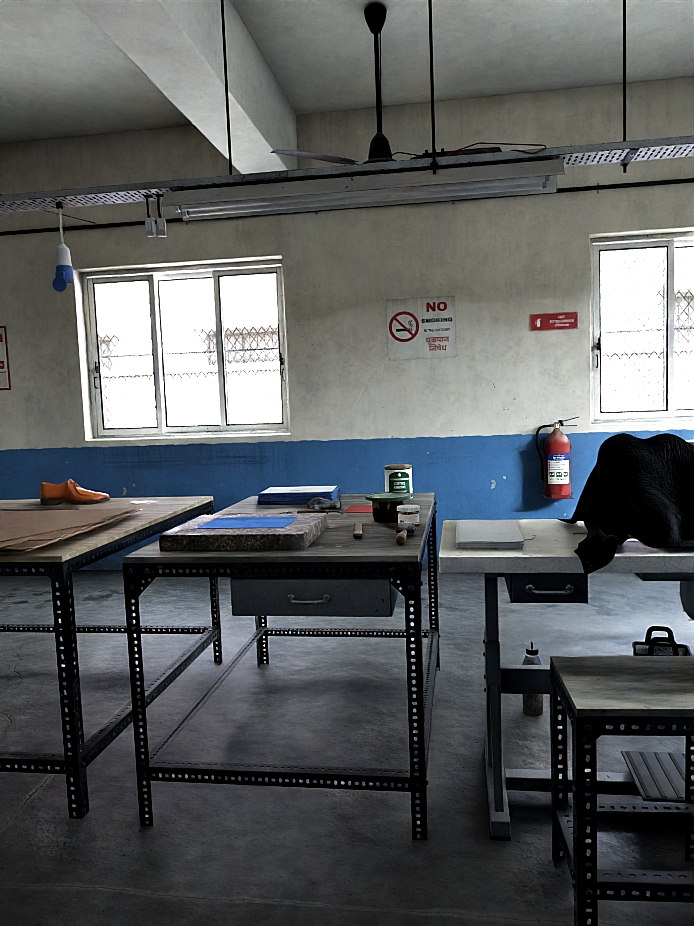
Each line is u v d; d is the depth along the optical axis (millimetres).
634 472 1851
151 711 2729
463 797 2063
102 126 4765
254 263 4923
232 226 4815
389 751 2350
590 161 2244
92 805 2093
